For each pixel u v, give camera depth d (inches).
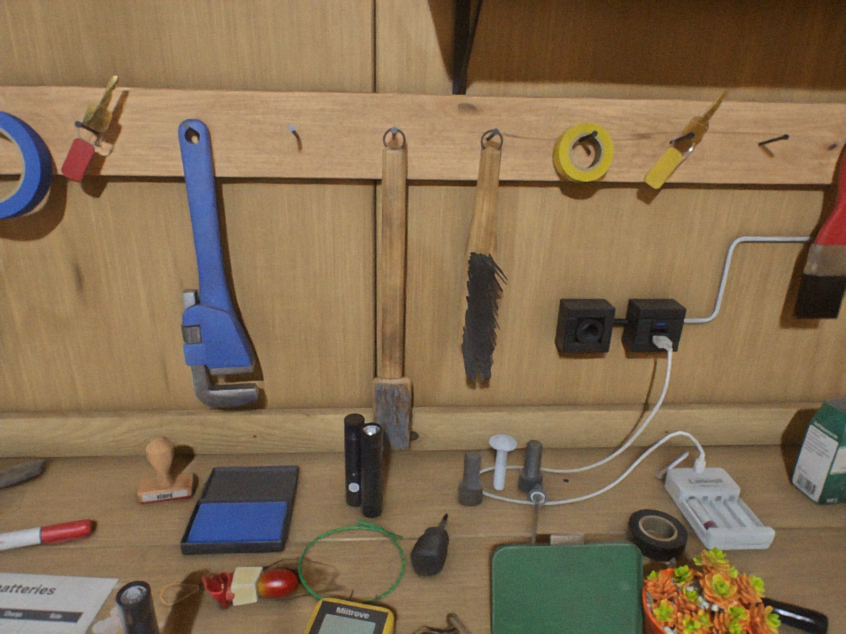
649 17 25.48
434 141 26.18
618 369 32.27
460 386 32.09
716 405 33.17
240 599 22.96
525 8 25.05
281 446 31.94
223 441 31.59
